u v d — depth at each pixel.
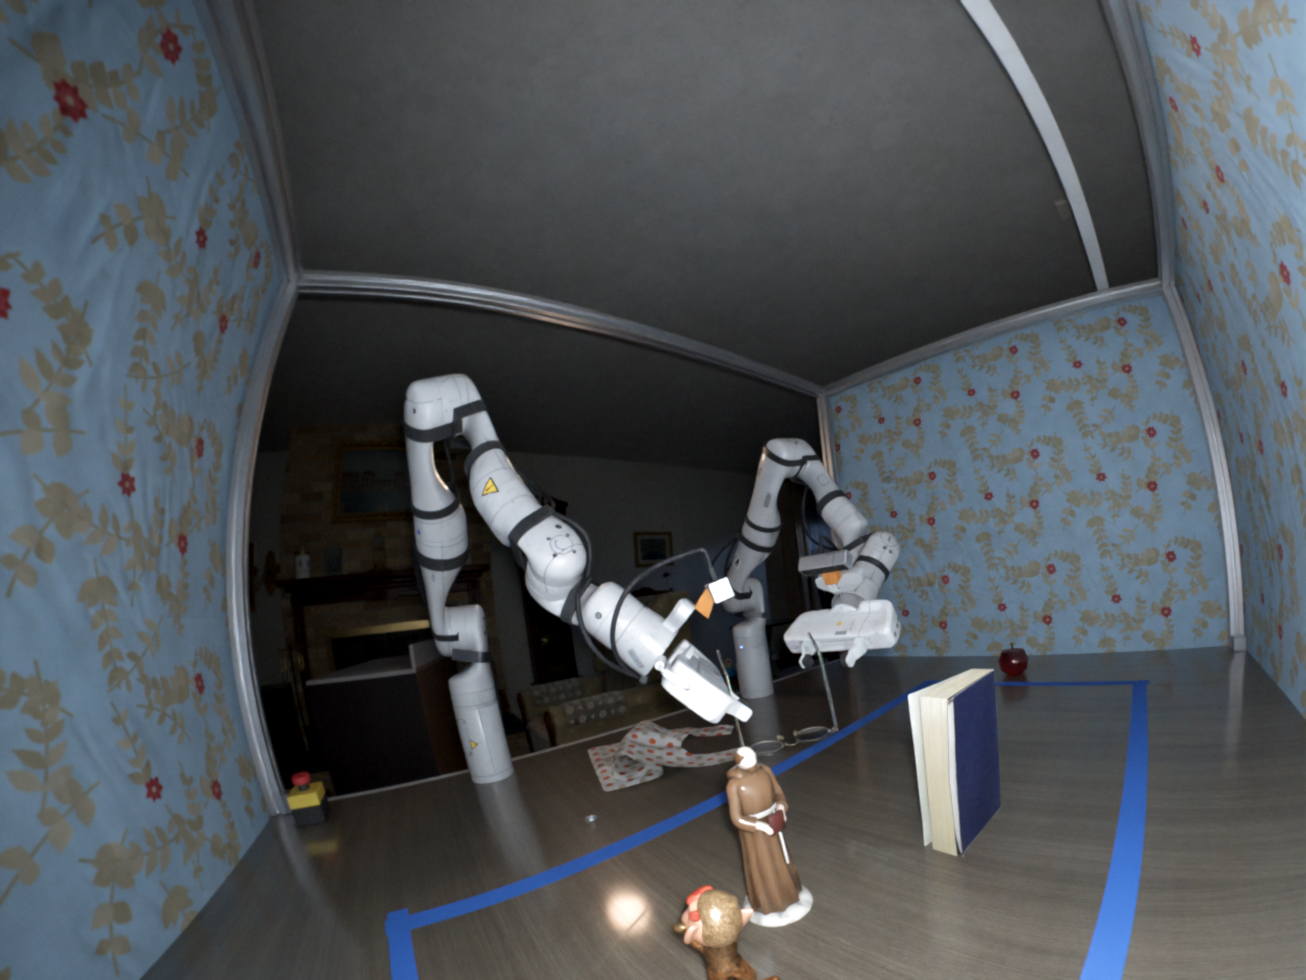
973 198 1.307
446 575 0.512
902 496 1.491
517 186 0.801
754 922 0.315
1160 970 0.183
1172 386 0.962
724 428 3.631
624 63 0.510
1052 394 1.166
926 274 1.831
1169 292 0.894
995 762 0.467
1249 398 0.587
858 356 2.658
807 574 0.726
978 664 1.253
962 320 2.287
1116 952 0.217
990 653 1.344
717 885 0.371
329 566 1.432
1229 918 0.199
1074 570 1.178
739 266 1.618
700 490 4.717
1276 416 0.477
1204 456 0.936
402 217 0.613
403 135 0.336
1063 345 1.126
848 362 2.730
